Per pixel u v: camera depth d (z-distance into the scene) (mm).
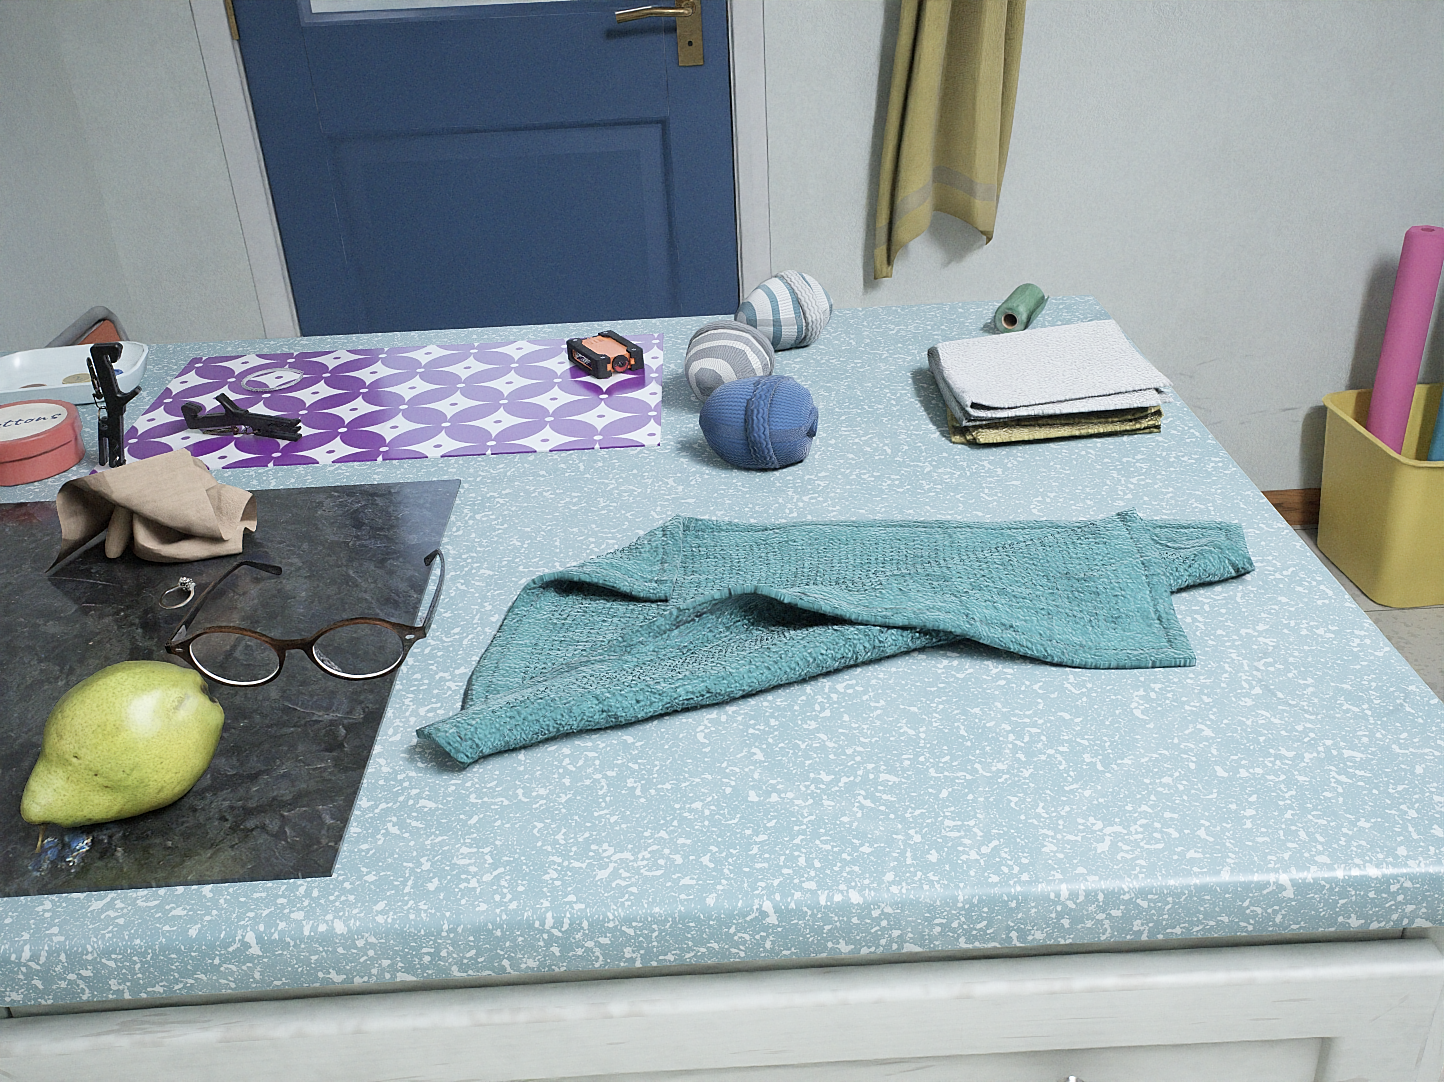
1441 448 2446
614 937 576
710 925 574
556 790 642
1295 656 712
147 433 1044
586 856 601
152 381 1147
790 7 2195
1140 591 742
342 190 2339
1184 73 2264
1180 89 2276
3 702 725
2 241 1977
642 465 957
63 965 573
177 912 583
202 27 2184
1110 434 965
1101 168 2335
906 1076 638
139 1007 620
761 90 2254
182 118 2251
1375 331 2494
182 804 642
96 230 2279
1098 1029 617
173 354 1204
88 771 604
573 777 650
